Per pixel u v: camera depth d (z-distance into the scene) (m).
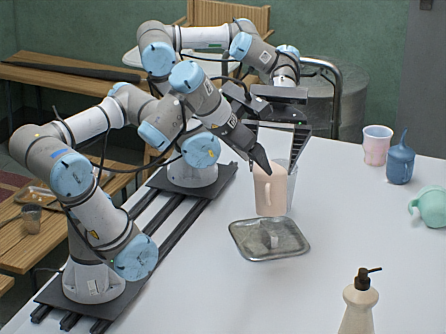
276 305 1.870
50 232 3.269
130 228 1.661
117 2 4.086
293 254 2.028
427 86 3.564
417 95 3.596
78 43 4.267
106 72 4.034
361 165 2.426
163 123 1.619
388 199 2.267
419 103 3.607
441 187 2.161
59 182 1.503
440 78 3.529
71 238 1.786
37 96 4.424
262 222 2.101
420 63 3.533
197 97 1.638
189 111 1.637
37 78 4.069
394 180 2.324
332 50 3.784
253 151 1.739
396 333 1.796
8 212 3.387
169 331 1.789
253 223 2.148
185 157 2.081
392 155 2.299
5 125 4.452
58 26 4.269
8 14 4.292
